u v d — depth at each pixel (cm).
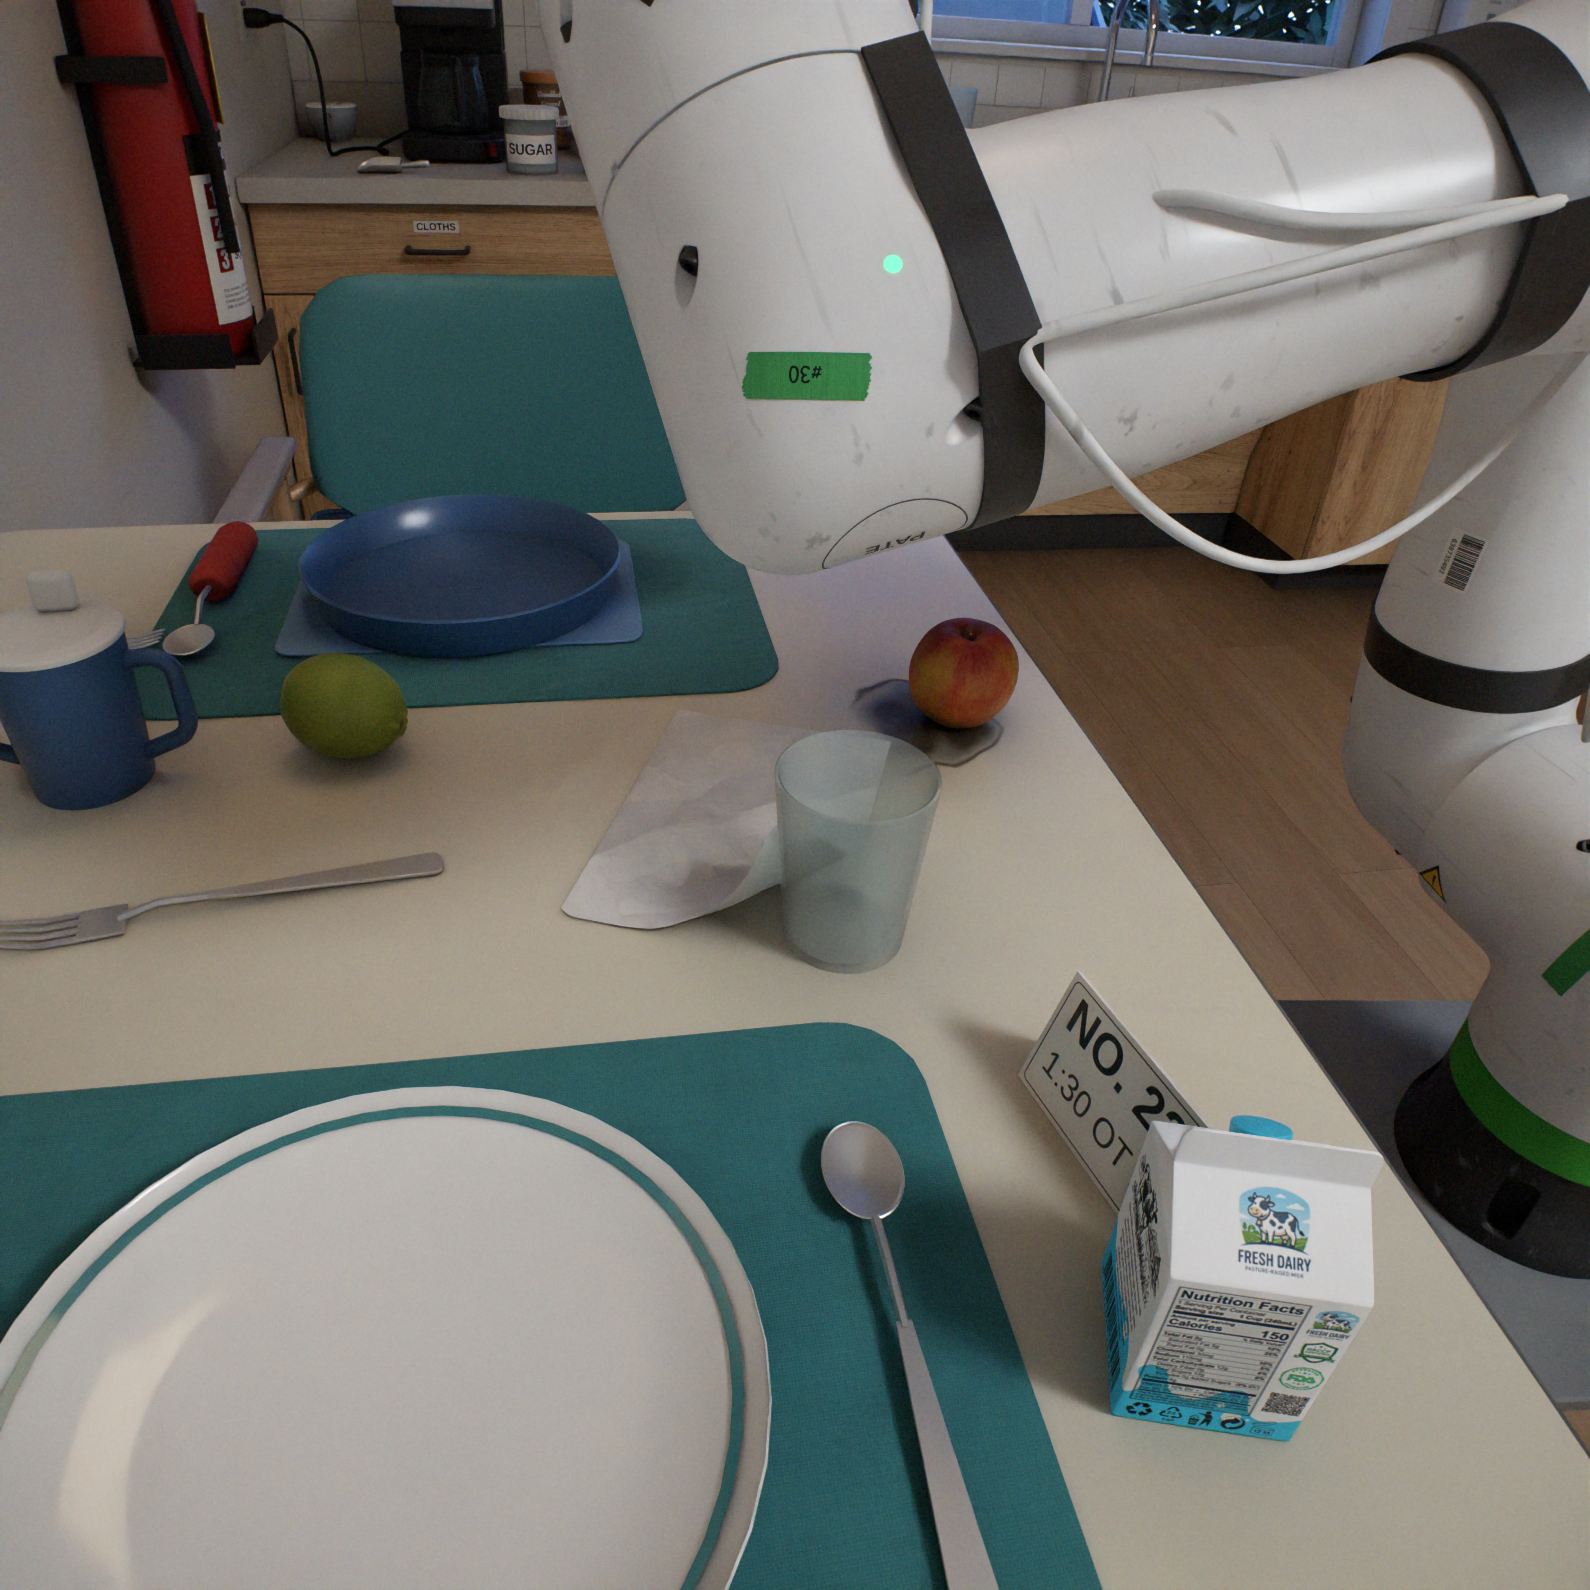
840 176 28.0
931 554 97.5
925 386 28.4
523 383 131.9
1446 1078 68.5
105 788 63.0
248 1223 41.4
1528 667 63.3
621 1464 35.7
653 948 56.5
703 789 67.5
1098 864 63.7
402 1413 36.7
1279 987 165.2
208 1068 48.9
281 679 75.2
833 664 80.9
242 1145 43.2
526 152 194.1
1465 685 64.8
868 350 27.9
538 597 84.8
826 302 27.8
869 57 28.6
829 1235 43.7
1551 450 57.5
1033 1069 50.0
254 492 119.4
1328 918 178.4
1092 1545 35.2
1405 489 259.8
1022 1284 42.6
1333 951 172.1
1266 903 180.7
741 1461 34.9
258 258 193.4
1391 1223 45.4
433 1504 34.5
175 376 151.4
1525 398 56.8
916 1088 49.8
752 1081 49.7
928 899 60.5
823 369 28.0
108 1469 34.5
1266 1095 50.6
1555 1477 37.3
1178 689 236.0
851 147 28.1
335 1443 35.8
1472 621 63.2
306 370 125.4
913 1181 45.9
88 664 59.1
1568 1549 35.4
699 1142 46.9
